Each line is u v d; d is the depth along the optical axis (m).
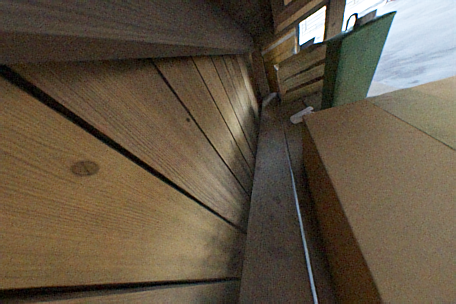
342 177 0.129
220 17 0.286
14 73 0.085
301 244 0.230
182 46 0.153
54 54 0.069
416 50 0.917
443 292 0.063
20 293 0.079
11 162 0.079
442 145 0.108
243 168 0.491
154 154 0.166
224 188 0.327
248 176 0.536
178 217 0.186
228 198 0.339
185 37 0.151
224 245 0.289
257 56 0.968
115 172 0.126
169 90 0.206
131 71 0.155
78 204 0.102
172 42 0.132
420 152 0.112
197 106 0.271
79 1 0.067
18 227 0.078
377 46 0.294
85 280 0.099
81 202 0.103
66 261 0.092
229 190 0.352
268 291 0.206
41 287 0.083
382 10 2.693
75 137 0.105
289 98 0.750
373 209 0.099
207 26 0.214
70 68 0.108
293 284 0.198
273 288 0.206
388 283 0.072
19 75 0.086
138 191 0.143
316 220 0.247
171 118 0.201
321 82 0.642
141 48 0.109
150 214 0.151
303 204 0.282
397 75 0.808
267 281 0.215
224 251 0.285
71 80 0.108
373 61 0.314
